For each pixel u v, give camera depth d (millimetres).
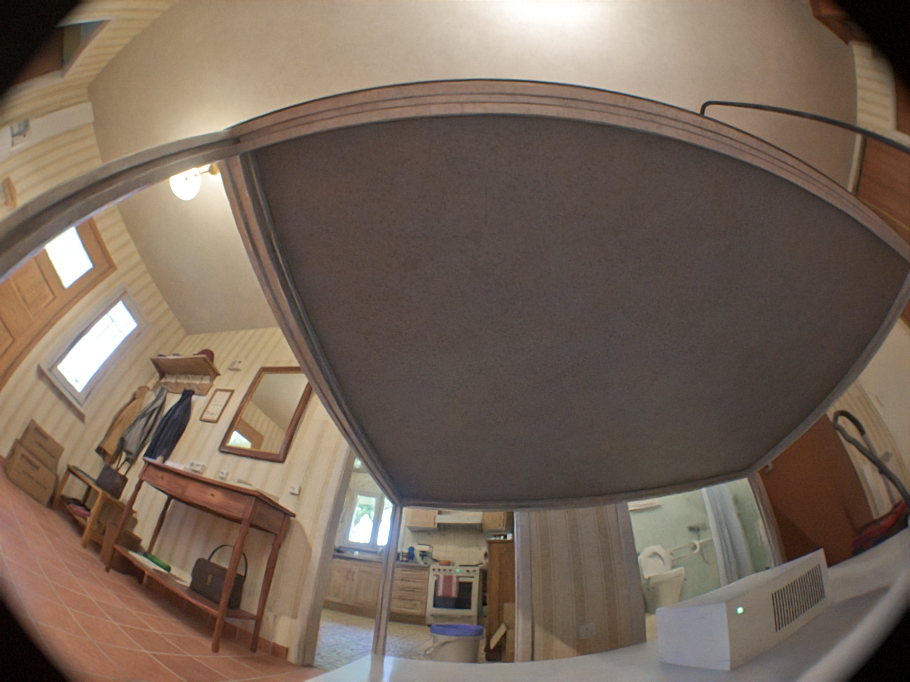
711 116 1147
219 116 1267
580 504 1035
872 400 1064
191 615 727
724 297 406
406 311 469
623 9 769
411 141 294
